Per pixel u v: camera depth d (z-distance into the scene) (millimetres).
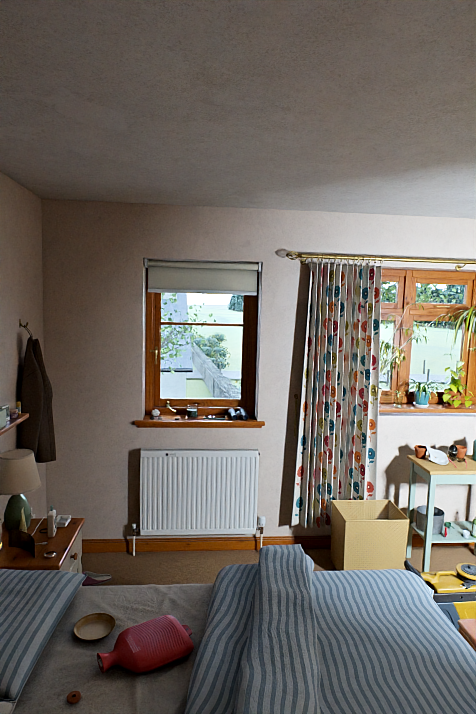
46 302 3143
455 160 2058
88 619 1777
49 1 1039
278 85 1407
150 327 3387
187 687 1488
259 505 3426
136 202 3107
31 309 2926
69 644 1660
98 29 1141
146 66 1315
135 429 3288
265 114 1623
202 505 3291
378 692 1445
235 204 3085
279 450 3394
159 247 3167
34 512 3046
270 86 1415
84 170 2379
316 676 1404
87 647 1650
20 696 1437
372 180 2417
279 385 3342
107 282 3163
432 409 3449
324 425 3323
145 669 1517
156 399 3466
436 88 1396
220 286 3270
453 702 1417
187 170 2330
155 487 3249
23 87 1465
